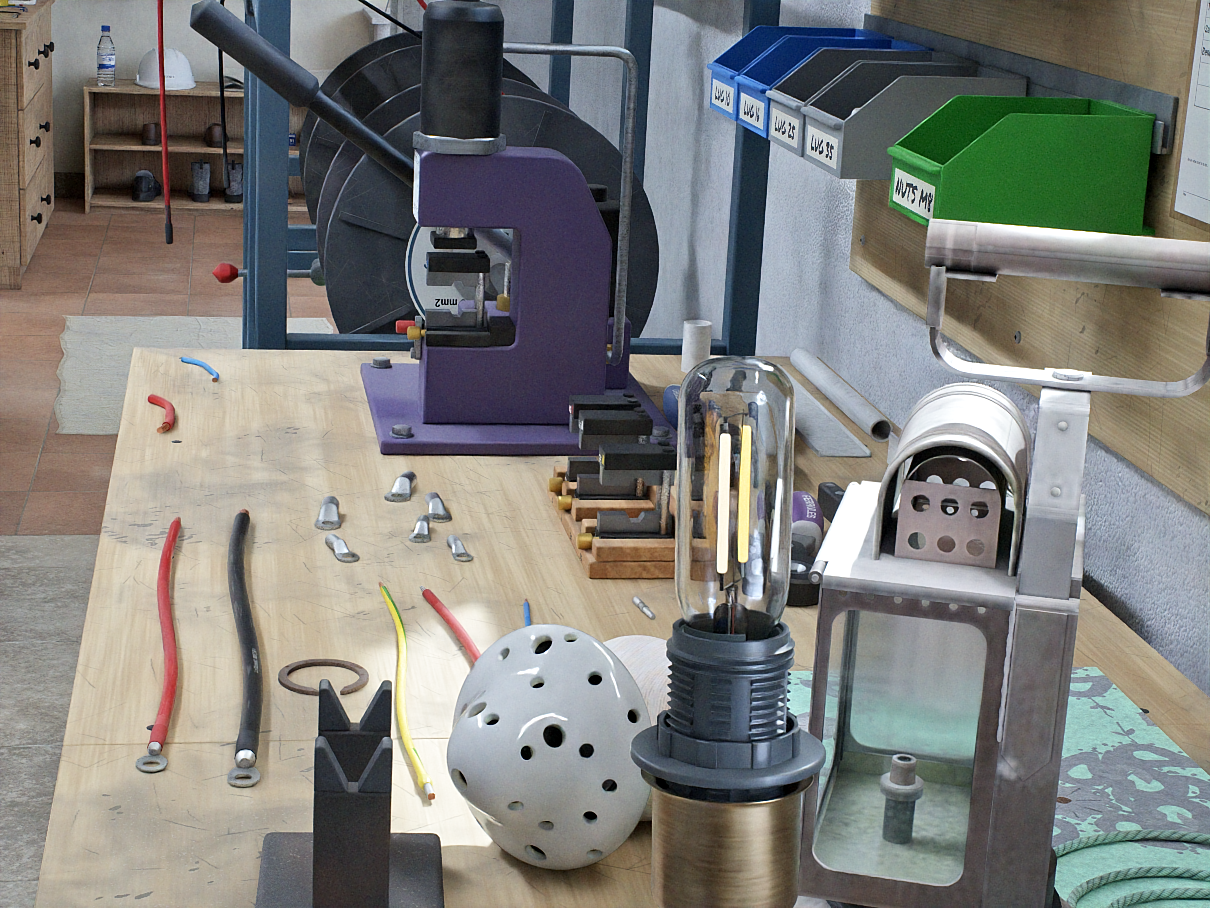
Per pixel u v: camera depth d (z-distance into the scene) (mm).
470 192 1647
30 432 4991
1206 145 1269
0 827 3012
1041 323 1558
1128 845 1034
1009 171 1338
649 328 3078
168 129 8164
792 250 2308
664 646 1023
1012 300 1615
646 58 2691
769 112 1761
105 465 4762
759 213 2118
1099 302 1455
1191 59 1294
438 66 1618
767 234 2414
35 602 3896
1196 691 1248
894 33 1889
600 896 963
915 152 1430
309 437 1682
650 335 3070
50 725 3364
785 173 2338
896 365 1950
